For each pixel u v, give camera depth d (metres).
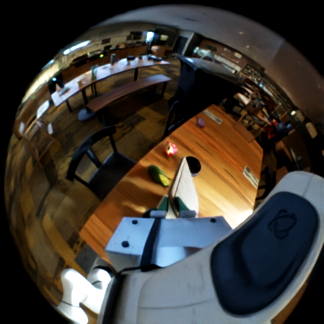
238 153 0.914
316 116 1.261
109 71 0.889
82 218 0.946
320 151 1.785
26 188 0.522
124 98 1.693
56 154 0.977
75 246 0.789
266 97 4.893
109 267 0.415
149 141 1.531
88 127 1.289
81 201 1.000
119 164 0.843
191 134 0.804
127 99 1.703
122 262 0.064
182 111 1.561
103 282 0.267
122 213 0.504
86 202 1.022
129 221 0.101
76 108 1.293
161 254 0.054
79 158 0.540
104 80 1.775
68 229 0.820
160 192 0.598
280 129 1.608
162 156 0.670
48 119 0.957
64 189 0.938
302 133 3.234
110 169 0.806
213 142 0.849
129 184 0.560
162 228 0.096
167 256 0.052
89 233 0.409
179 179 0.256
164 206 0.150
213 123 0.947
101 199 0.719
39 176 0.751
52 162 0.922
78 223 0.906
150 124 1.638
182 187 0.258
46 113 0.926
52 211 0.770
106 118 1.222
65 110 1.185
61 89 0.543
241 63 4.780
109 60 1.659
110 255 0.062
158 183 0.610
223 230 0.092
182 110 1.546
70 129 1.161
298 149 2.262
